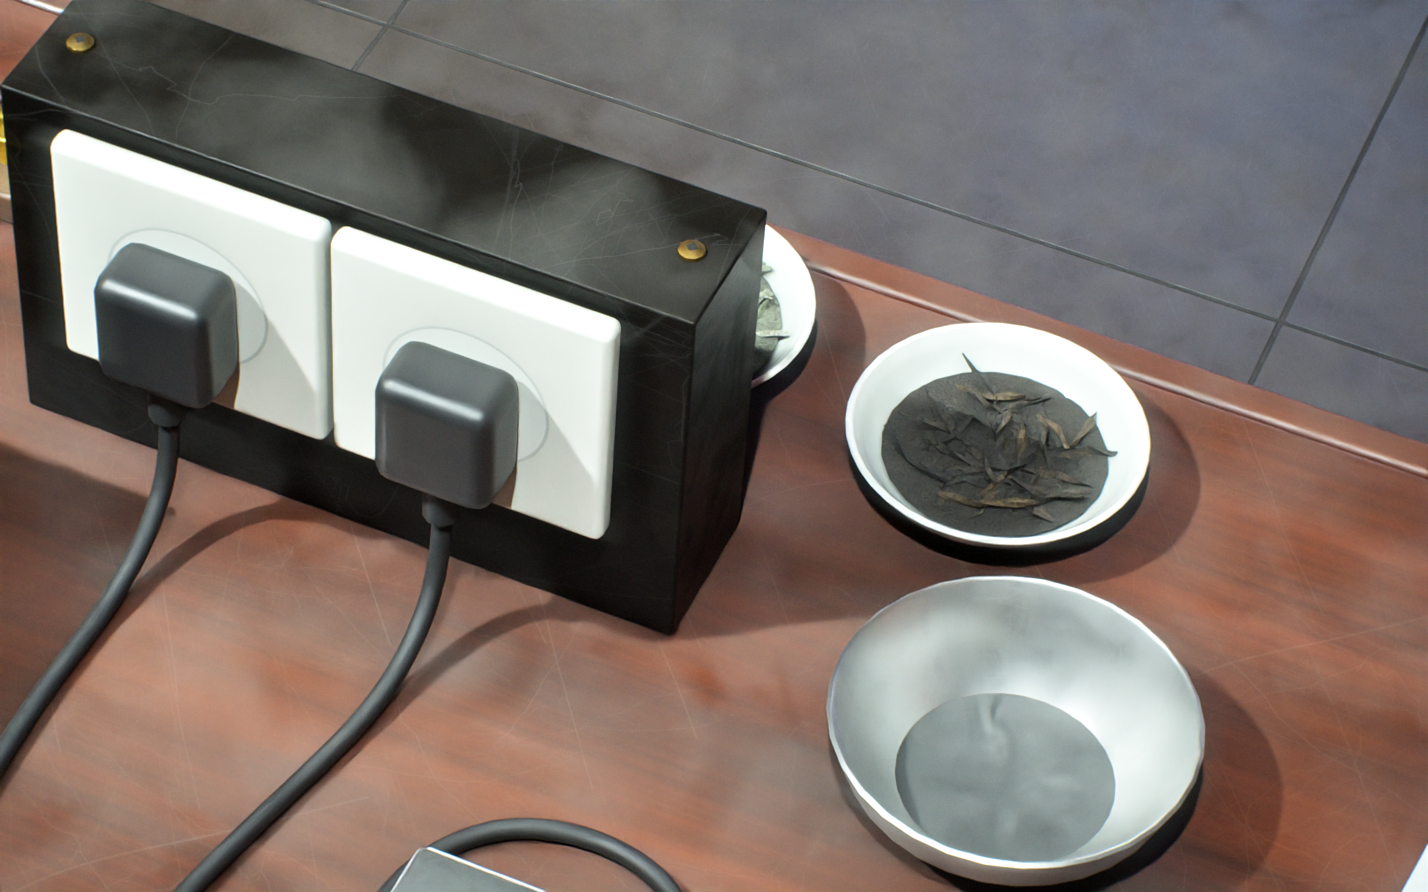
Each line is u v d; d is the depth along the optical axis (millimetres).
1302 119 2637
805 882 1134
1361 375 2483
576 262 1110
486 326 1117
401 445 1127
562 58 2643
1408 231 2571
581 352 1109
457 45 2647
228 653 1180
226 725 1162
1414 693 1191
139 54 1159
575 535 1177
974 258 2536
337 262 1125
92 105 1143
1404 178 2604
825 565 1214
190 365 1142
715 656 1188
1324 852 1150
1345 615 1210
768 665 1187
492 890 1067
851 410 1227
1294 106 2645
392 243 1121
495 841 1138
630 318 1105
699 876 1134
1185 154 2609
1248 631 1204
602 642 1190
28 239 1188
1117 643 1170
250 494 1222
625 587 1184
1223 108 2641
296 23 2654
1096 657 1175
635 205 1127
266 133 1139
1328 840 1153
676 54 2651
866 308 1287
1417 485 1247
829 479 1237
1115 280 2529
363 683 1175
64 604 1190
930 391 1249
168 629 1185
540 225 1119
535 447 1143
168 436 1180
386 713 1168
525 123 2600
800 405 1258
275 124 1142
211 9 2659
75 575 1197
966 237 2548
